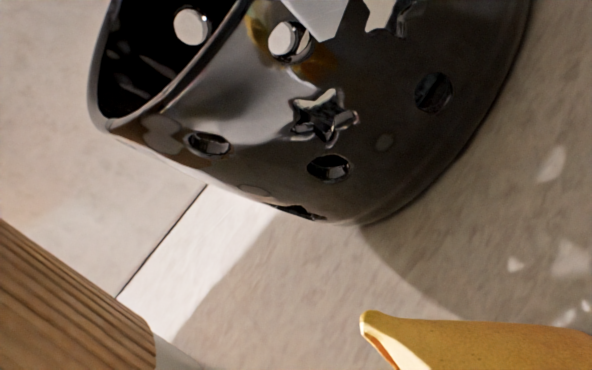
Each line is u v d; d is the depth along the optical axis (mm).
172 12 396
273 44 439
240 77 327
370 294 358
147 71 388
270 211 420
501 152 341
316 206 359
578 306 295
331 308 370
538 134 333
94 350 375
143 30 392
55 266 387
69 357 370
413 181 352
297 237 400
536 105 338
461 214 343
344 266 374
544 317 302
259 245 416
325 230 390
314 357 365
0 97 437
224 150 344
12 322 361
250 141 338
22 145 446
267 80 328
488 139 348
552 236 312
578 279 299
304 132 338
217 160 345
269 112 333
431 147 347
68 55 433
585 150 316
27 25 427
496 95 354
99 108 363
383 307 351
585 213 307
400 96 338
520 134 338
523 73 349
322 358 362
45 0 424
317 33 169
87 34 431
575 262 302
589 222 304
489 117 352
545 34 349
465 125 348
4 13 425
